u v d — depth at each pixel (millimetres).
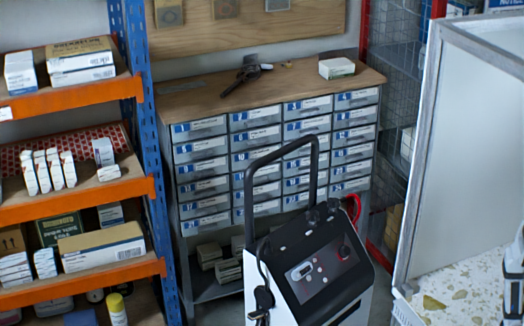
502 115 1413
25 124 2088
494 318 1443
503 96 1380
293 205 2345
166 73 2208
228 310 2576
